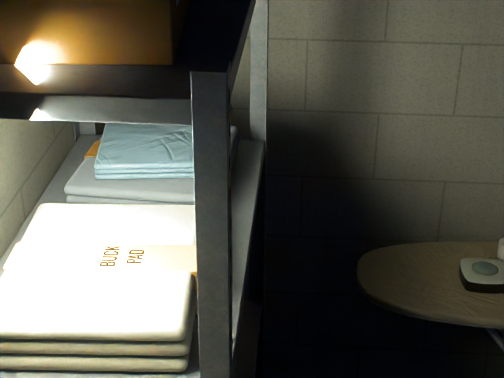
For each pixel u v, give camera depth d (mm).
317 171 2317
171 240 1194
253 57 1618
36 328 1013
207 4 1128
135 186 1378
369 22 2109
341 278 2480
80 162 1595
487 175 2287
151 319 1025
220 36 996
